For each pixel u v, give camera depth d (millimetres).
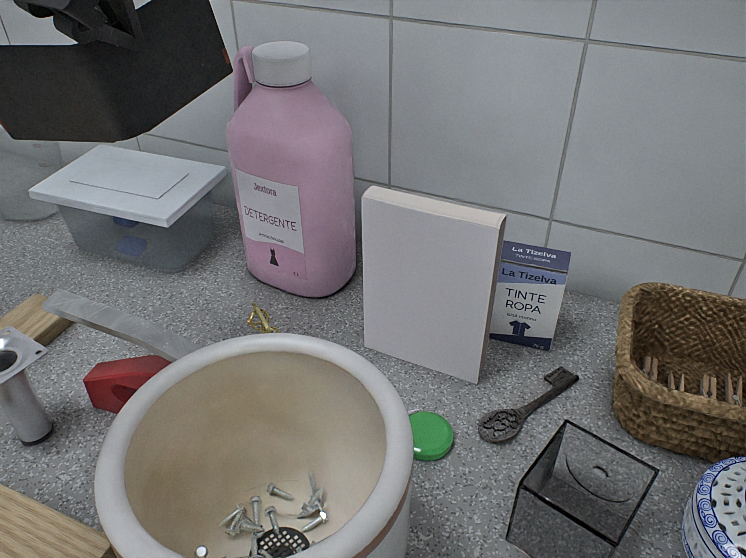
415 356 652
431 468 557
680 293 623
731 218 628
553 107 637
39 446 579
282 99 620
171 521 465
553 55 608
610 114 618
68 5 336
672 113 594
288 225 682
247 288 761
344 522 497
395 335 647
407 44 662
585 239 708
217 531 492
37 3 344
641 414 553
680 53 562
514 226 736
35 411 563
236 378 470
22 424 560
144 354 673
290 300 743
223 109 815
